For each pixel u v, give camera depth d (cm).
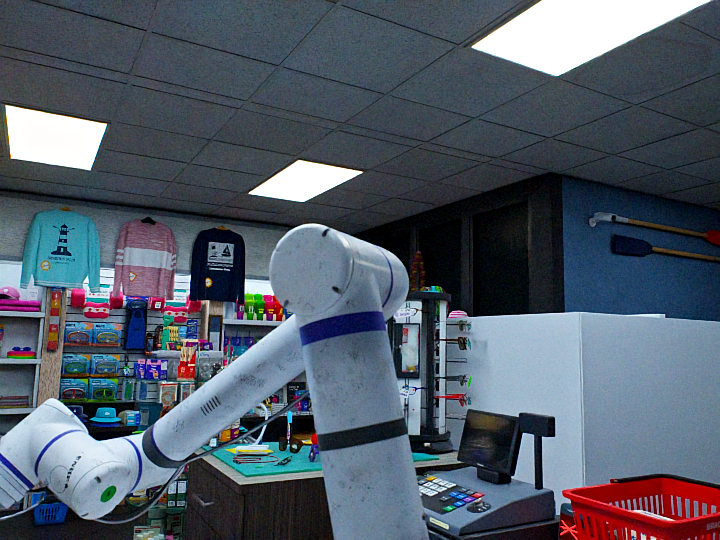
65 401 552.5
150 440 104.2
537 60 270.1
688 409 247.2
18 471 97.1
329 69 285.5
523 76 287.8
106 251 565.2
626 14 231.5
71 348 569.1
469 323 255.1
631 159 408.9
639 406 231.9
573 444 218.0
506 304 477.2
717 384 259.2
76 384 557.9
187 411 101.9
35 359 528.8
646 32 243.4
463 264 522.2
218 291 606.7
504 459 179.1
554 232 436.0
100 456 96.6
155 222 584.6
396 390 75.5
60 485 94.1
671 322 247.4
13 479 96.5
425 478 193.6
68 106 338.6
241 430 405.4
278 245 77.0
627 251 468.5
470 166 433.5
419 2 228.3
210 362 412.6
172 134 381.5
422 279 569.2
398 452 71.8
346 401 71.8
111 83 306.8
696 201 519.5
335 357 73.1
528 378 240.1
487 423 190.7
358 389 72.1
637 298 475.5
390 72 287.1
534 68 277.6
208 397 100.2
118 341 580.1
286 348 94.6
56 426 101.0
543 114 335.0
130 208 579.2
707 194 495.7
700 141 371.2
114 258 568.1
